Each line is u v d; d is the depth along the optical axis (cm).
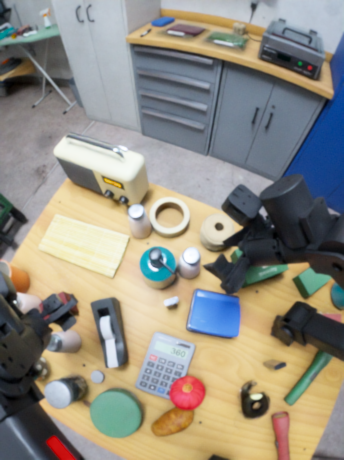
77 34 119.4
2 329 19.2
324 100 96.6
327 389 43.3
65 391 36.9
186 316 53.0
